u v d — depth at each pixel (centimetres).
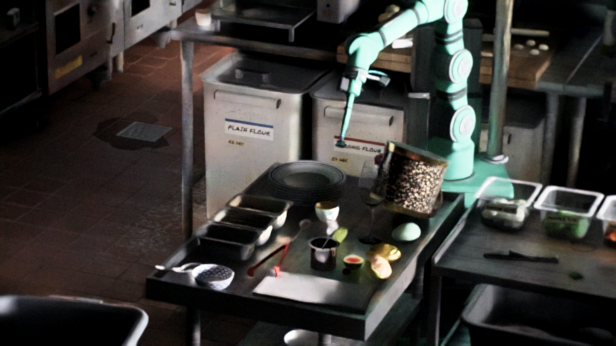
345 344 470.8
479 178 536.0
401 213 473.2
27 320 376.6
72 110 808.6
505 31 533.3
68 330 375.5
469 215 480.5
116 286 630.3
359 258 449.1
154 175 733.9
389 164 472.9
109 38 831.1
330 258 446.4
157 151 760.7
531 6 654.5
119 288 628.7
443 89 524.7
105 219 687.9
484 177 536.9
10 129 782.4
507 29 533.2
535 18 655.6
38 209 696.0
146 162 747.8
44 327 376.4
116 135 778.5
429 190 472.4
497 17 532.8
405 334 542.6
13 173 732.0
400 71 603.4
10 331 377.2
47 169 737.7
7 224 681.0
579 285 441.8
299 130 633.9
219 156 648.3
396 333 485.7
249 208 479.4
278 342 478.2
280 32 630.9
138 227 681.8
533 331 485.7
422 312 557.6
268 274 443.1
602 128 658.0
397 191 470.8
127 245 664.8
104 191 715.8
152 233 676.1
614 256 459.5
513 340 460.6
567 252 461.2
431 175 471.3
